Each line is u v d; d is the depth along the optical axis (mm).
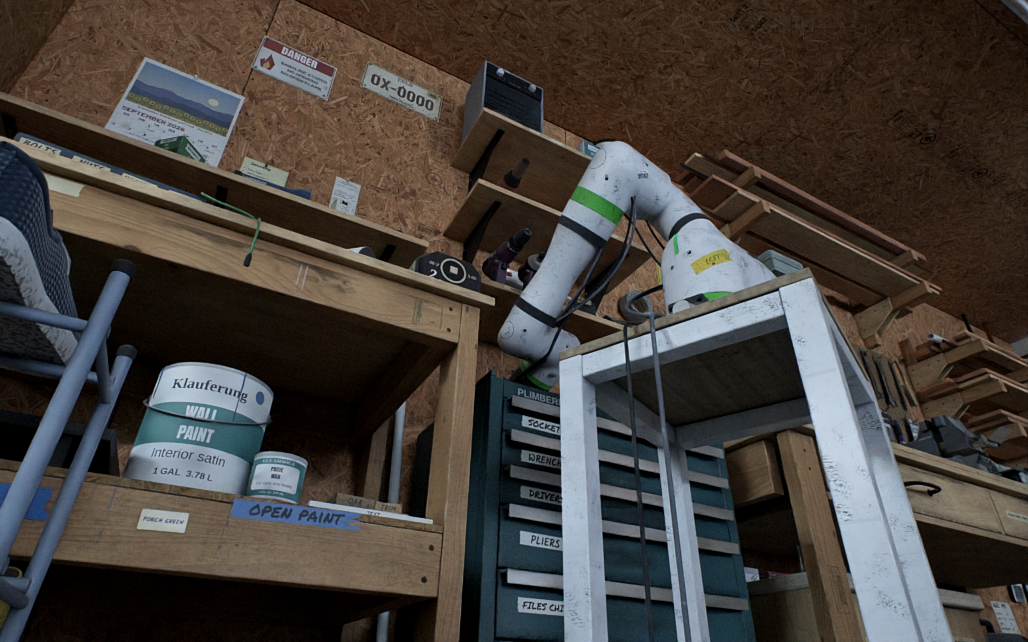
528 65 2371
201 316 1181
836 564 1324
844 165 2762
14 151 514
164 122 1683
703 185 2414
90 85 1627
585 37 2264
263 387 932
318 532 812
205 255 912
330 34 2178
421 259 1147
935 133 2593
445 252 1971
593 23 2216
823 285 2930
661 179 1323
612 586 1125
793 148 2686
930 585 769
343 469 1488
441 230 2007
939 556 1912
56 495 694
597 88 2452
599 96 2484
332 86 2064
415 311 1053
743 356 869
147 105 1681
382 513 888
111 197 883
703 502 1370
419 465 1504
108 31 1732
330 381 1414
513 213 1894
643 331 822
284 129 1879
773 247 2697
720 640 1221
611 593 1118
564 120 2593
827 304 757
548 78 2419
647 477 1323
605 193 1279
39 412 1239
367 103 2109
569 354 889
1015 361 3076
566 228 1314
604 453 1261
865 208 2997
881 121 2549
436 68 2387
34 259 546
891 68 2336
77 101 1588
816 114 2528
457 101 2357
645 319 2237
